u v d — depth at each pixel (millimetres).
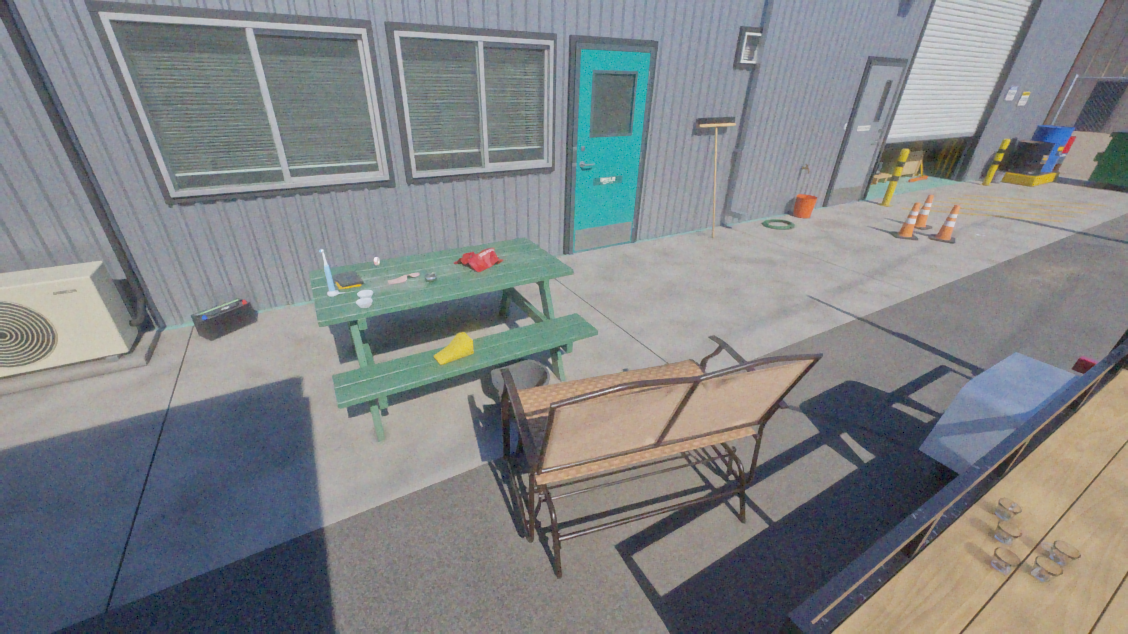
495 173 4276
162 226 3225
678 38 4680
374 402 2448
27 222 2879
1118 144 8732
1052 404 1849
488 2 3665
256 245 3572
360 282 2578
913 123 7827
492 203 4428
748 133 5571
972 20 7364
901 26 6361
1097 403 2275
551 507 1803
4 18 2428
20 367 2781
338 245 3892
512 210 4578
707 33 4829
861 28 5988
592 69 4299
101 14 2634
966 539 1578
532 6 3844
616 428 1579
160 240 3271
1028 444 1998
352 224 3876
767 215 6706
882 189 8599
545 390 2151
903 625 1323
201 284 3514
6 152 2723
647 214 5514
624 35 4346
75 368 2905
